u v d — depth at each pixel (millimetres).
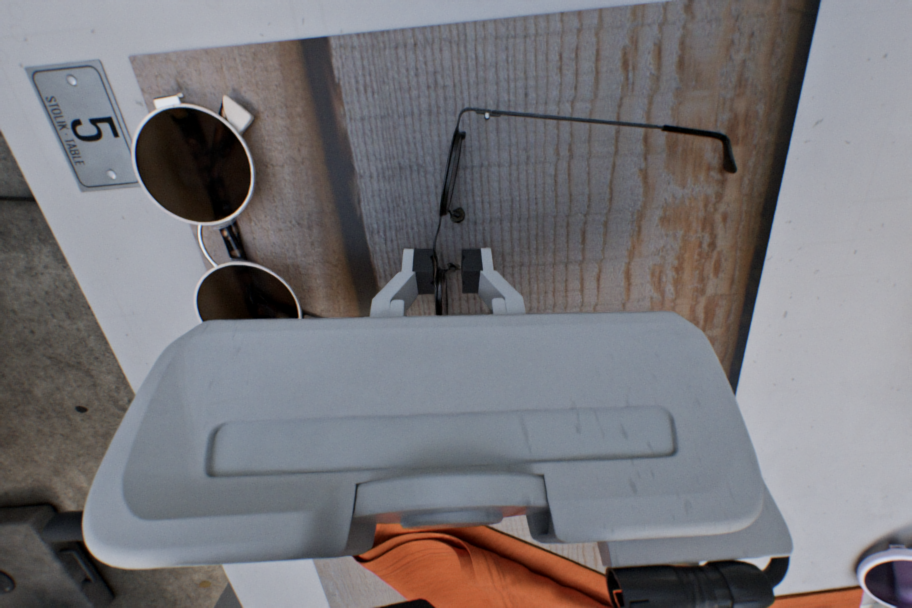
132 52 152
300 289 190
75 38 150
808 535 266
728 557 96
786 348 208
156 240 181
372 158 167
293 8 147
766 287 194
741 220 180
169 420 98
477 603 280
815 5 149
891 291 196
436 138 165
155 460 91
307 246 182
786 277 193
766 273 192
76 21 148
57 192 172
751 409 224
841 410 225
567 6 148
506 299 142
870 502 254
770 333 205
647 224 180
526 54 153
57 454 1159
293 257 184
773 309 199
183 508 82
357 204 175
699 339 124
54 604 1302
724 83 158
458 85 157
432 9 148
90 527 79
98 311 194
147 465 89
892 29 153
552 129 164
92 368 1047
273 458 97
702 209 178
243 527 77
